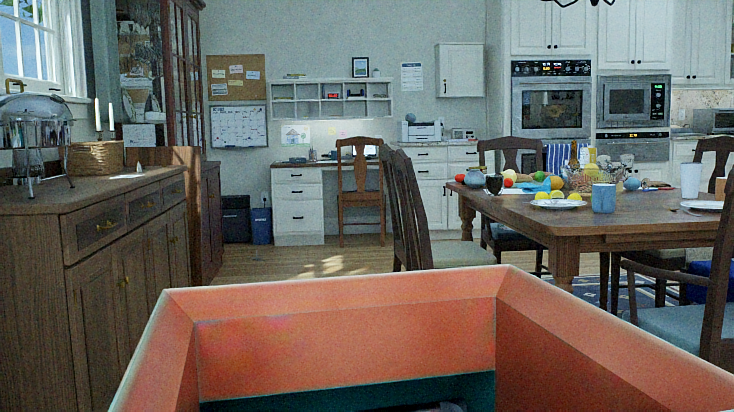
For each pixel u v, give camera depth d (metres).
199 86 4.725
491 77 6.020
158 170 2.994
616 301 3.399
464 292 0.575
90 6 3.264
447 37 6.136
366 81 5.853
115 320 2.150
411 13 6.073
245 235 5.909
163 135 4.799
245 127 6.057
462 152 5.691
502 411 0.573
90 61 3.418
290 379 0.545
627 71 5.723
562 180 2.896
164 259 2.876
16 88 2.642
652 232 1.997
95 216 1.976
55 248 1.744
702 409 0.326
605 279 3.485
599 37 5.636
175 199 3.147
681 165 2.518
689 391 0.340
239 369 0.534
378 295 0.561
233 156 6.094
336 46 6.049
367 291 0.562
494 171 5.750
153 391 0.357
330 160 5.973
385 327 0.558
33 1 2.868
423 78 6.167
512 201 2.565
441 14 6.101
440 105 6.217
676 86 6.076
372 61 6.099
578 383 0.438
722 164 3.135
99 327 1.979
